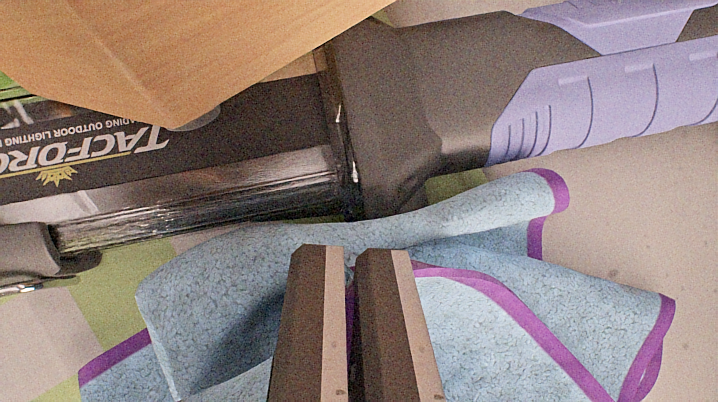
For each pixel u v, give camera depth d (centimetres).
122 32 7.1
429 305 15.4
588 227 19.2
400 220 13.9
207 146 14.3
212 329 13.2
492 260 16.7
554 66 15.2
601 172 19.4
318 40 9.9
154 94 7.8
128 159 14.2
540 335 16.2
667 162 19.6
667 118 16.0
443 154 15.2
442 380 16.1
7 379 17.0
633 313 17.9
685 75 15.5
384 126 14.1
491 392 16.1
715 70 15.6
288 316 7.6
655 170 19.6
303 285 8.2
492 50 15.1
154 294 13.5
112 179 14.1
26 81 12.4
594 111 15.4
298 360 6.7
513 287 16.7
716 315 19.3
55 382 17.1
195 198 14.3
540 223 18.0
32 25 8.0
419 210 14.4
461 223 14.2
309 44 9.8
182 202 14.3
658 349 18.7
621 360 18.1
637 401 18.4
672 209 19.5
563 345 16.3
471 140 15.1
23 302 17.2
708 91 15.8
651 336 18.0
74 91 10.2
